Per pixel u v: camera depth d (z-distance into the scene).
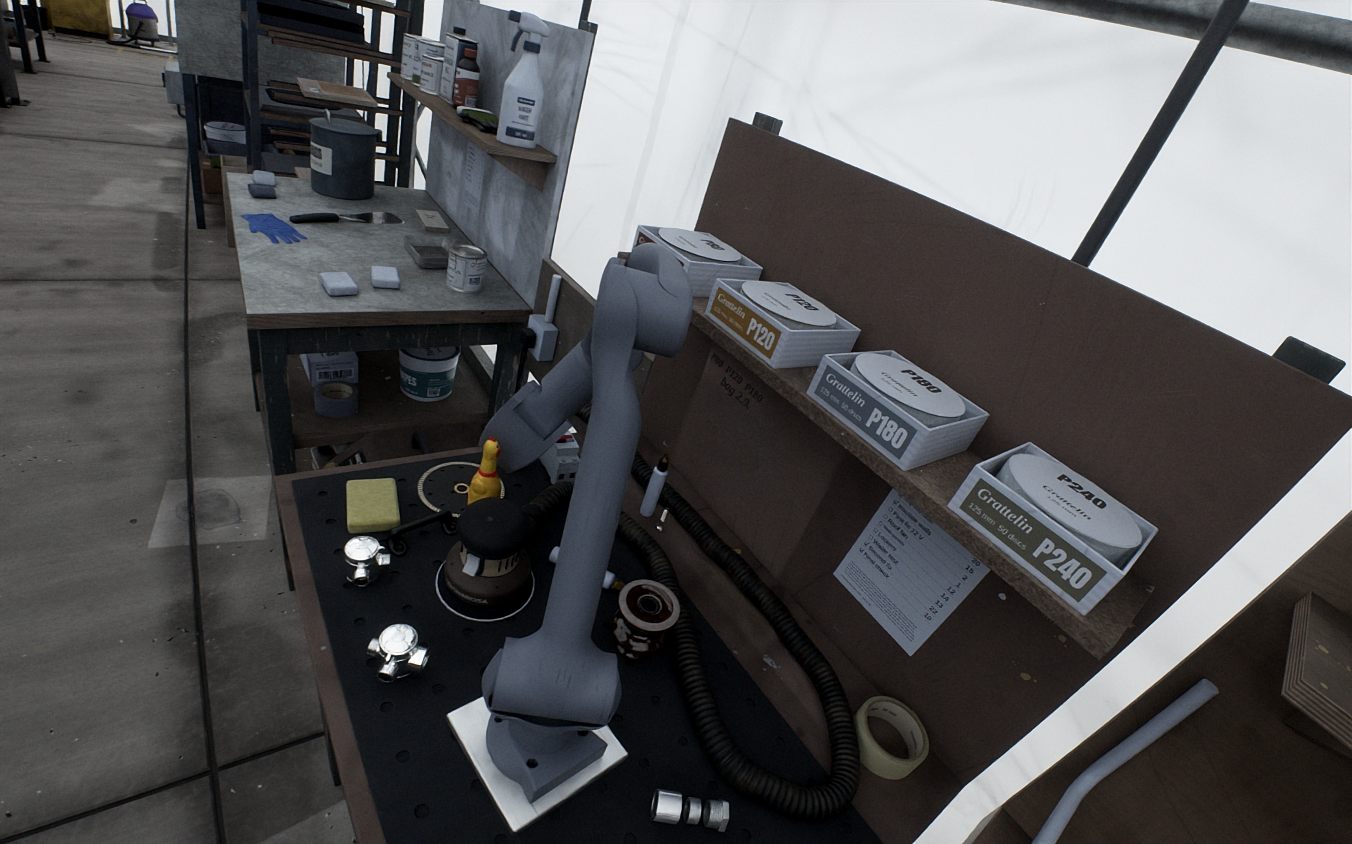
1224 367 0.450
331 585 0.665
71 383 1.922
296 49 2.970
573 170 1.957
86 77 5.255
